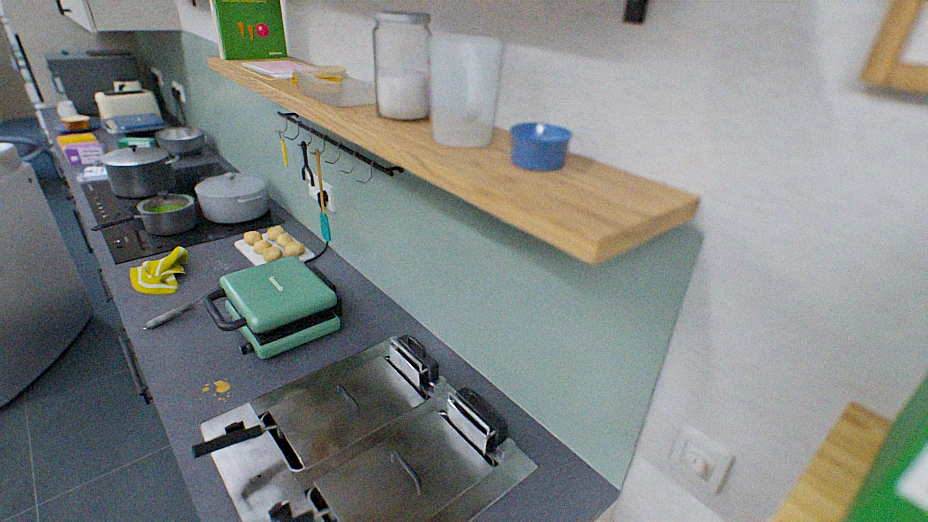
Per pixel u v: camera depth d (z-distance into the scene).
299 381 1.108
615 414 0.866
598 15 0.669
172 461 1.936
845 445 0.511
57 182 4.240
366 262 1.480
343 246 1.578
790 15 0.506
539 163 0.671
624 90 0.673
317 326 1.208
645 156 0.679
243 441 0.894
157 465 1.917
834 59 0.490
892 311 0.516
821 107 0.510
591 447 0.943
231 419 1.004
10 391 2.103
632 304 0.764
